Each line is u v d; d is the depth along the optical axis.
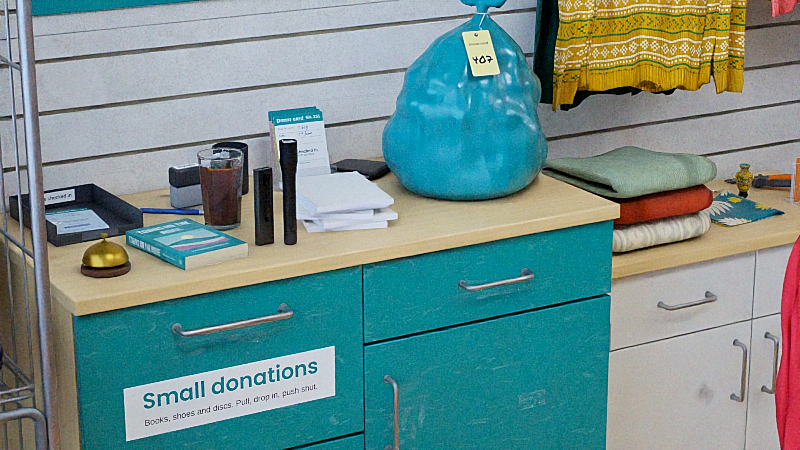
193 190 3.290
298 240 3.088
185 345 2.916
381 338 3.115
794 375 2.040
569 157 3.779
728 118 4.133
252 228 3.160
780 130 4.228
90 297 2.795
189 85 3.402
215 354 2.950
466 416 3.258
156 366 2.899
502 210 3.265
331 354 3.069
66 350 2.869
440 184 3.308
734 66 3.838
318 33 3.531
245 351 2.979
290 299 2.998
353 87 3.591
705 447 3.795
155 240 3.011
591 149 3.947
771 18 4.123
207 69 3.413
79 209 3.267
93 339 2.827
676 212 3.612
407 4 3.606
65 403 2.919
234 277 2.916
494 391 3.277
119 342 2.853
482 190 3.292
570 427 3.396
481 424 3.281
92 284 2.858
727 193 3.971
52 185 3.310
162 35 3.347
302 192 3.204
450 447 3.257
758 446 3.879
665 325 3.645
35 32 3.217
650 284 3.595
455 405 3.238
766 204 3.939
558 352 3.333
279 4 3.457
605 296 3.359
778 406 2.059
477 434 3.282
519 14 3.755
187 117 3.417
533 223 3.207
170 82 3.380
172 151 3.419
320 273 3.016
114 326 2.841
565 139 3.903
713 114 4.122
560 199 3.335
